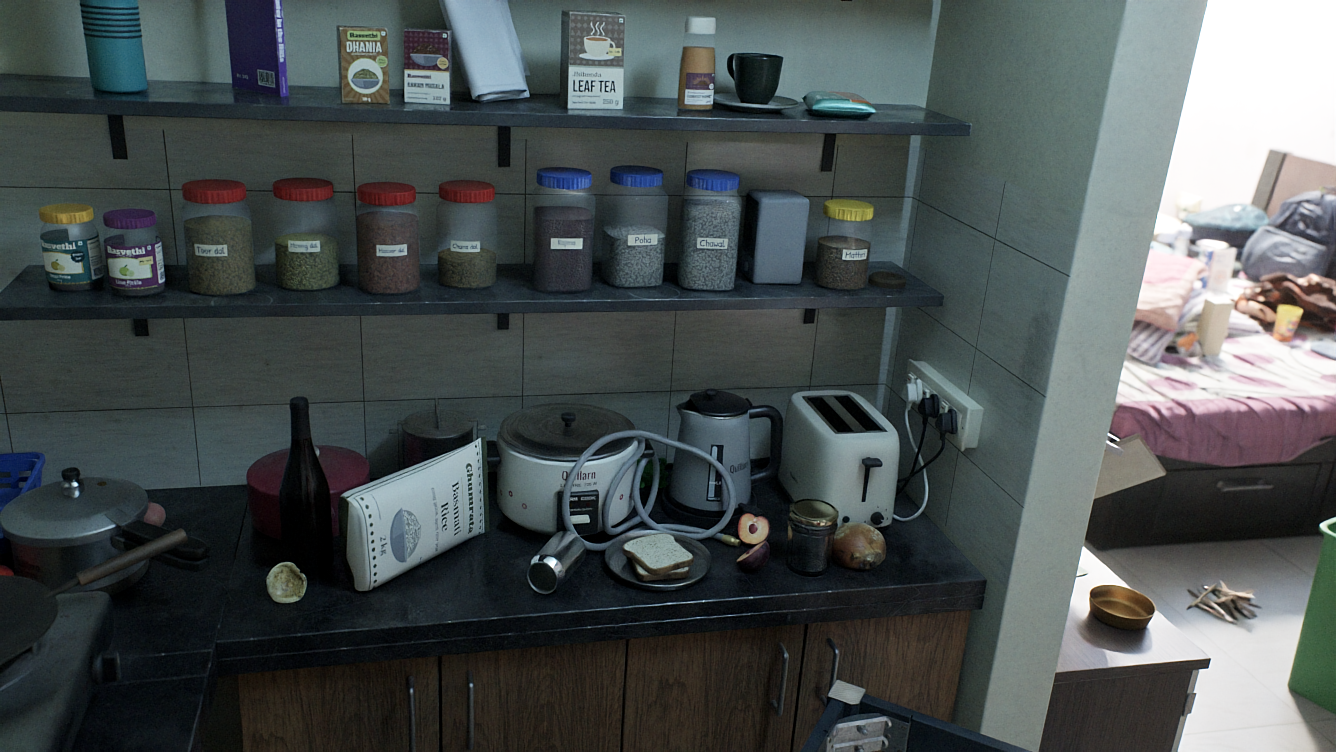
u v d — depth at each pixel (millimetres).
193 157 1897
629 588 1861
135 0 1667
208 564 1683
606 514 1945
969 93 2001
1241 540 3958
